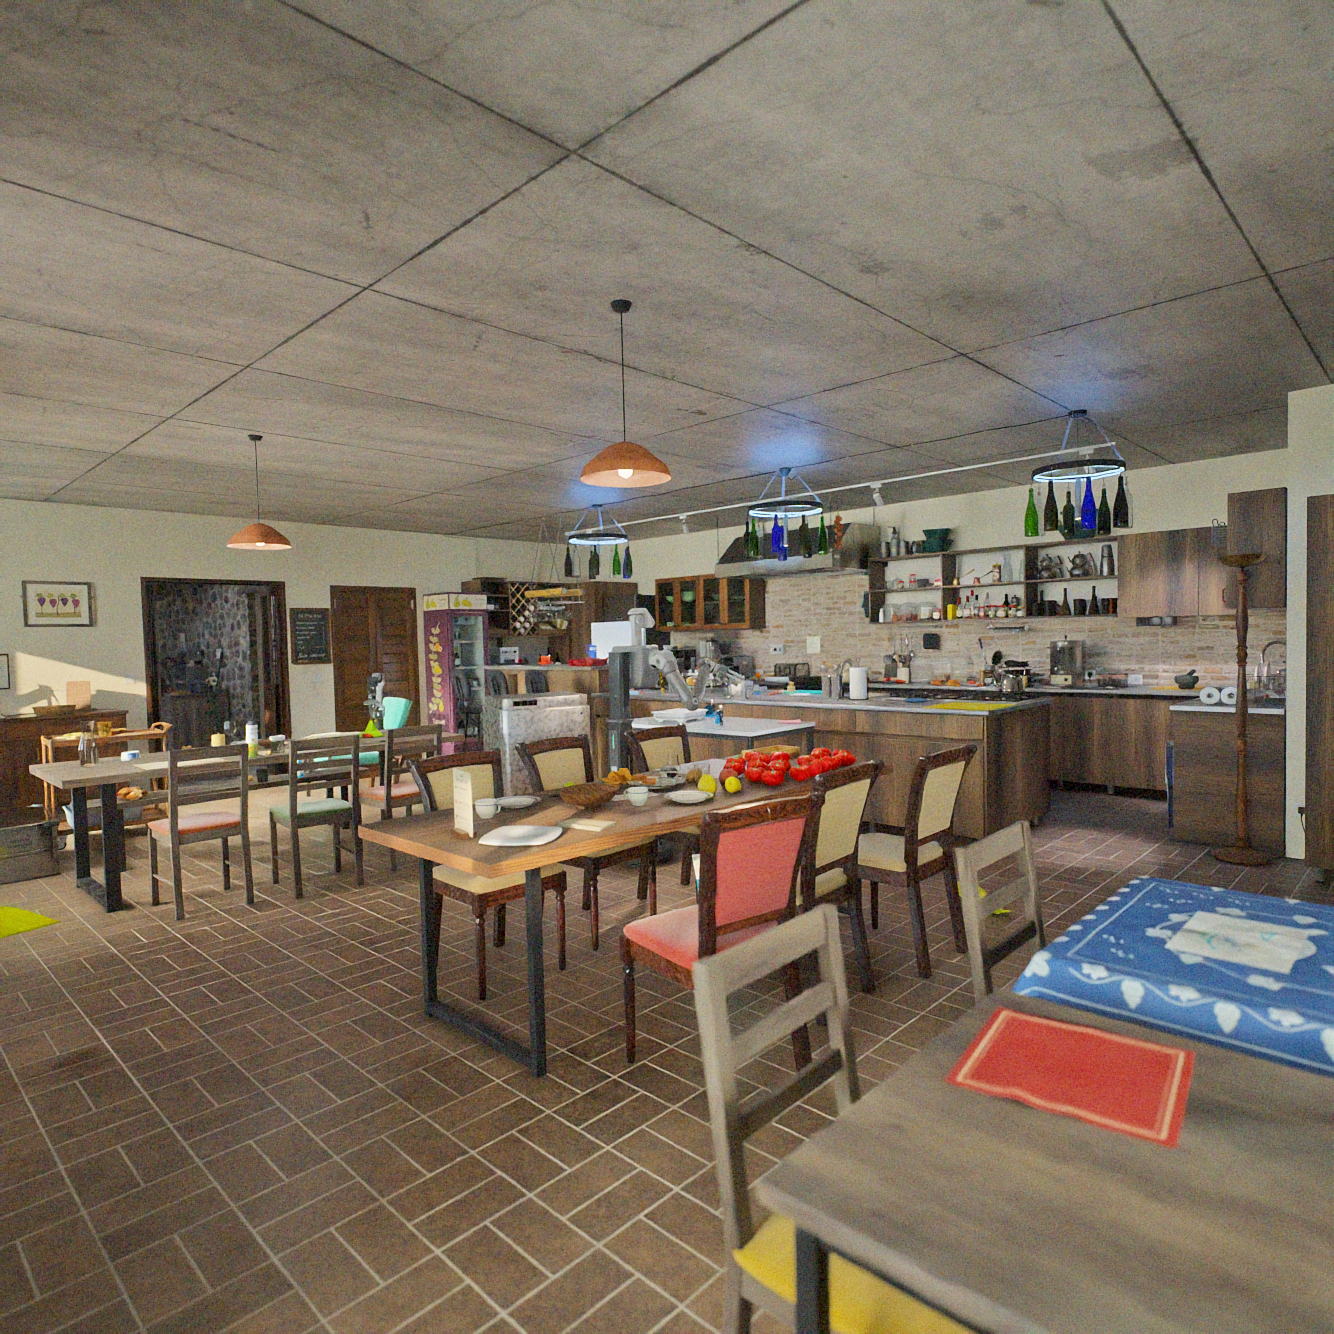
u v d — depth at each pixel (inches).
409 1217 81.59
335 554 376.47
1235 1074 49.15
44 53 75.47
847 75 81.05
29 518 296.60
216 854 227.63
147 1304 71.52
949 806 143.01
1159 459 271.13
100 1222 81.94
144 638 322.32
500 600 428.55
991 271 126.08
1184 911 77.30
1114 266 125.37
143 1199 85.22
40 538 298.94
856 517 364.15
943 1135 43.88
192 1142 94.88
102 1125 98.71
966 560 329.95
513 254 116.81
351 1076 108.57
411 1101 102.29
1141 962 65.79
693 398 189.27
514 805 129.02
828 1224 37.79
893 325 147.27
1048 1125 44.54
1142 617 278.97
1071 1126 44.40
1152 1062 50.70
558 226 109.22
